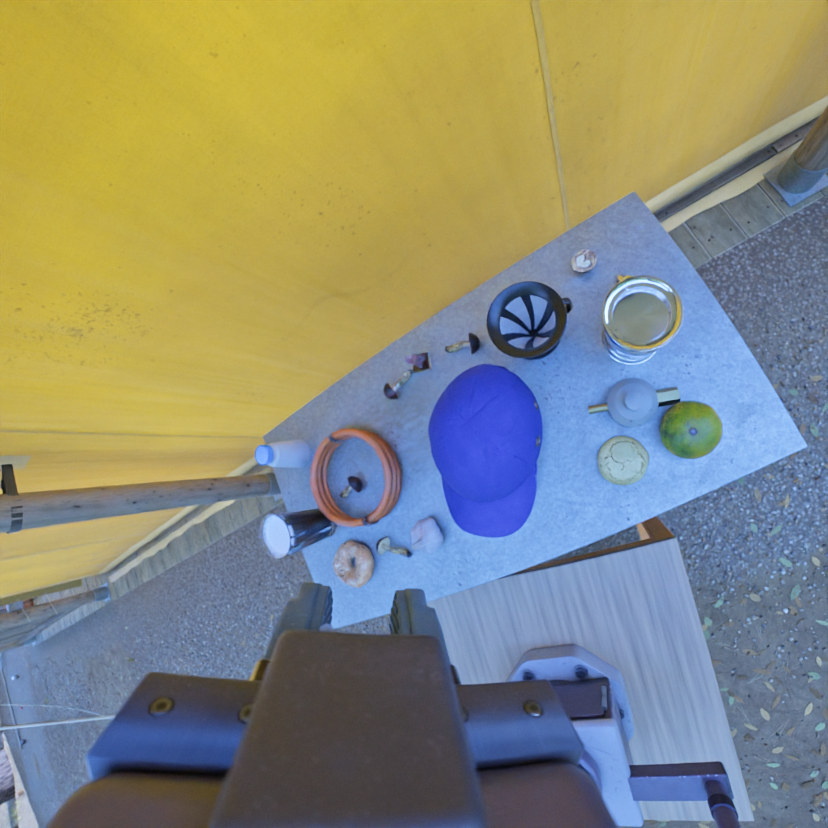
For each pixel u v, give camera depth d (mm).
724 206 1057
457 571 608
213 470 1702
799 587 937
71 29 291
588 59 551
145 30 319
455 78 511
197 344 850
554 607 637
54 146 370
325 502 682
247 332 904
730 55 637
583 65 560
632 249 510
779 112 866
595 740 438
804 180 904
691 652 537
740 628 998
